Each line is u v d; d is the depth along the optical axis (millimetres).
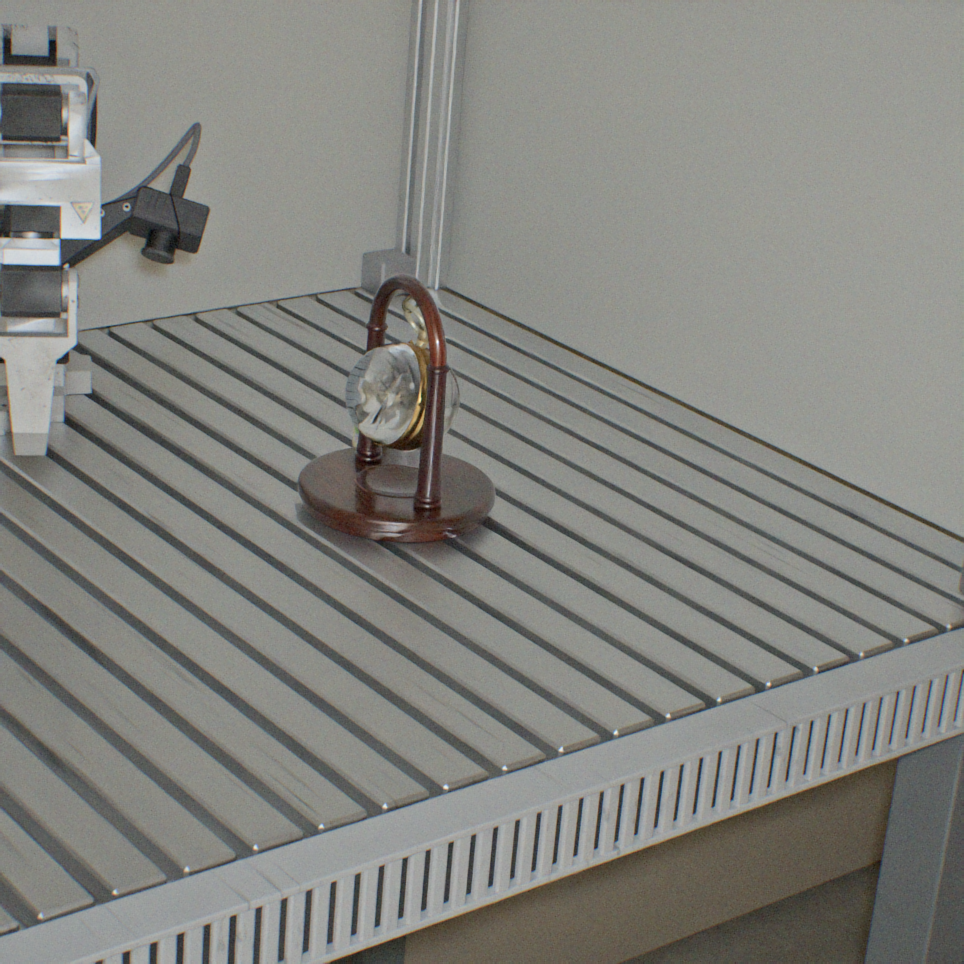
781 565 1307
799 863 2553
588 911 2357
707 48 1461
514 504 1370
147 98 1542
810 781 1171
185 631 1173
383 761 1068
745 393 1489
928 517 1383
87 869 968
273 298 1663
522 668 1165
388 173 1688
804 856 2554
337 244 1682
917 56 1327
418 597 1231
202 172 1589
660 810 1109
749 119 1443
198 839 994
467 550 1299
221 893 963
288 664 1149
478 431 1460
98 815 1005
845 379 1417
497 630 1203
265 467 1389
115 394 1469
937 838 1347
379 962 1895
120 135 1539
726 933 2484
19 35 1258
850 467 1427
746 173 1453
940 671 1207
